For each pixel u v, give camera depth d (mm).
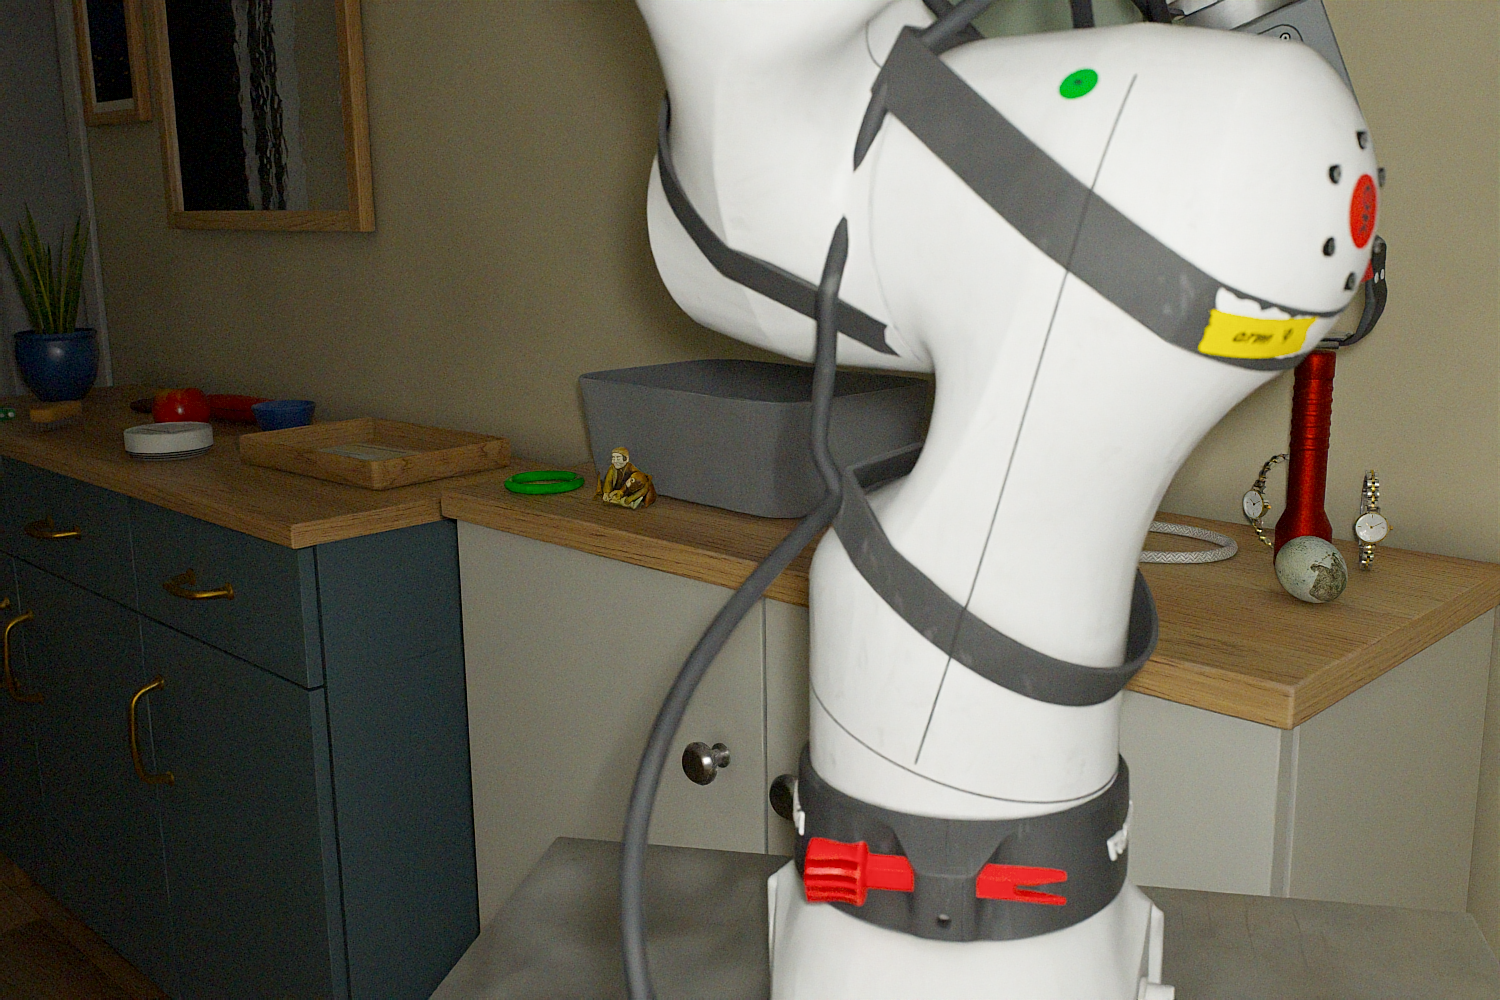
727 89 404
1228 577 996
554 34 1681
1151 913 523
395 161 1956
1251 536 1113
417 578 1598
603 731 1235
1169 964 646
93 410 2309
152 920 1952
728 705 1116
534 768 1318
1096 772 484
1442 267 1033
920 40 432
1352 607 921
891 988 457
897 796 476
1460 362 1035
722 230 465
